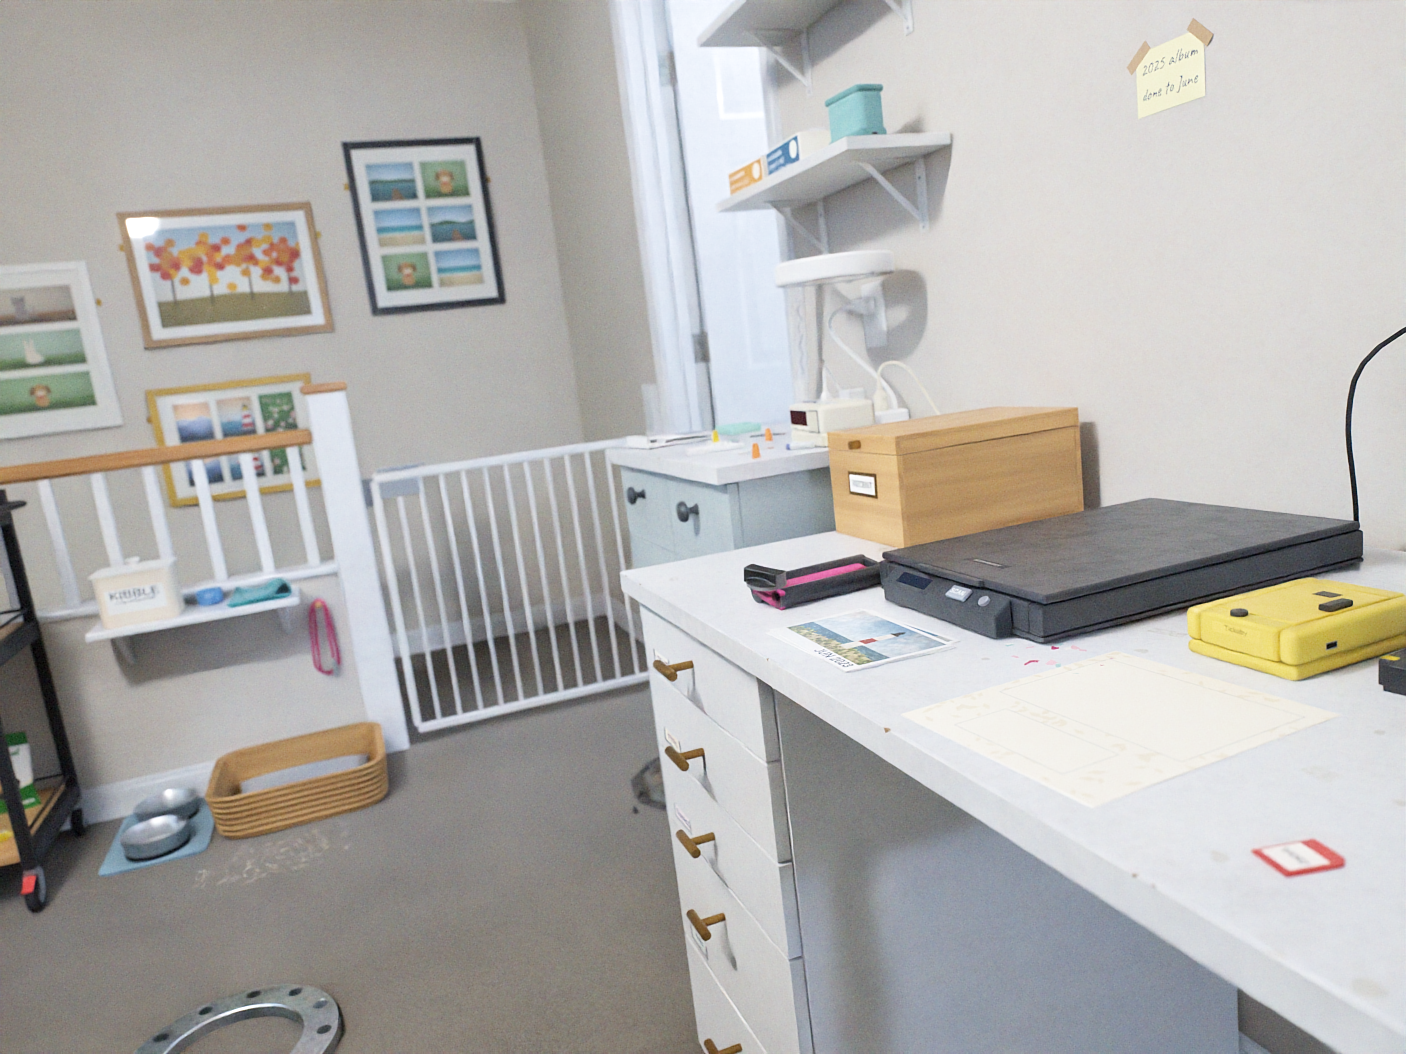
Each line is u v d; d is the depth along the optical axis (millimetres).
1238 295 1071
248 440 2644
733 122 2821
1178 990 1192
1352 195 937
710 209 2837
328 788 2426
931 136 1466
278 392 3614
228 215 3488
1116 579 817
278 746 2706
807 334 2031
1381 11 884
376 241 3666
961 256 1511
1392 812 491
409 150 3667
